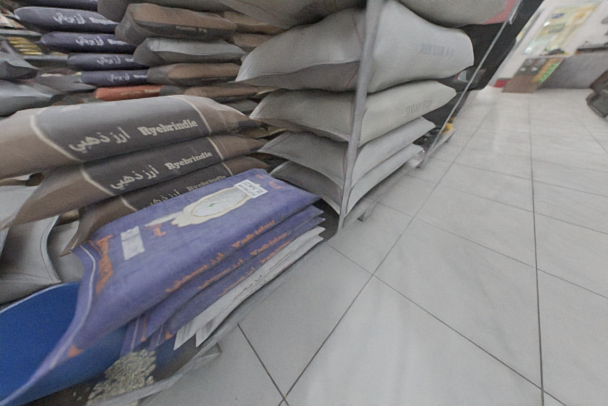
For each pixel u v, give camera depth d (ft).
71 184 0.959
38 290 1.277
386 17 0.929
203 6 2.093
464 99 5.061
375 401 1.341
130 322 0.900
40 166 0.870
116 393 1.085
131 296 0.699
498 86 17.255
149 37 2.005
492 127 6.840
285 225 1.250
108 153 1.057
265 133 3.488
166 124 1.138
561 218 2.804
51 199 0.928
